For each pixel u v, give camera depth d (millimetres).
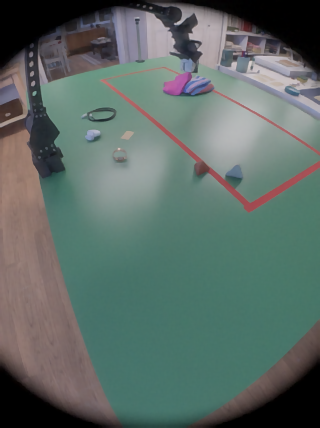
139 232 484
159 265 432
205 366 315
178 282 408
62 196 566
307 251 437
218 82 1095
